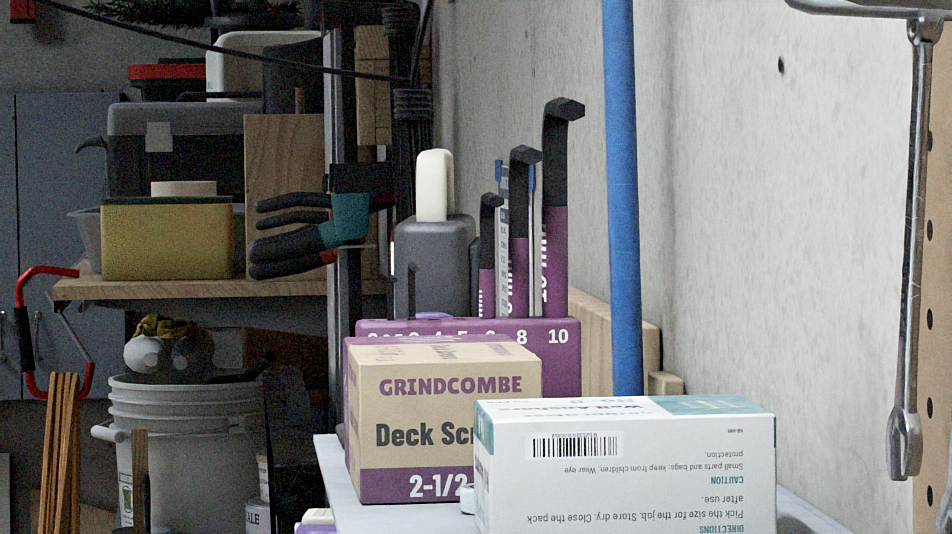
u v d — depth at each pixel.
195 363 4.209
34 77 6.145
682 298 1.194
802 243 0.940
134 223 3.130
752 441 0.829
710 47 1.113
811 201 0.924
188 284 3.064
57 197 5.913
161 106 4.113
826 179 0.900
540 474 0.823
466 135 2.273
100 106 5.910
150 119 4.110
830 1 0.633
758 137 1.015
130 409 4.119
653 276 1.276
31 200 5.907
